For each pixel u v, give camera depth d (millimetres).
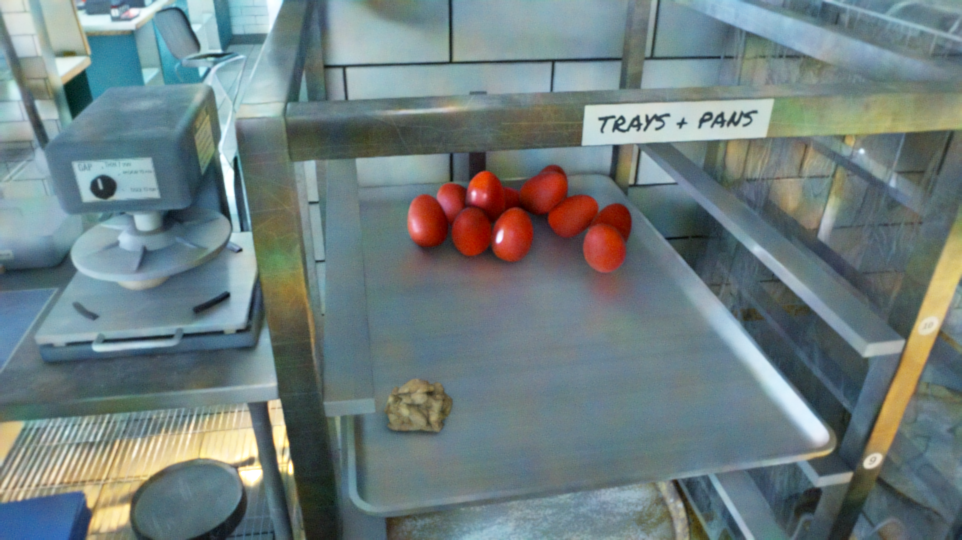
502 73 1014
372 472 562
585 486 529
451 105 360
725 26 1029
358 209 685
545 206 905
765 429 609
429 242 871
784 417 623
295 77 432
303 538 2162
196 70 6306
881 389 533
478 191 869
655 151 838
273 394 1422
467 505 527
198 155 1493
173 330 1442
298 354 414
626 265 862
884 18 695
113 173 1347
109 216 4148
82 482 2342
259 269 382
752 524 690
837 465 577
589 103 368
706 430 608
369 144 358
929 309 490
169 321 1455
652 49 1033
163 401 1389
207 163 1570
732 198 720
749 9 668
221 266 1659
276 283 388
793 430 608
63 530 1732
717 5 726
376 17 948
